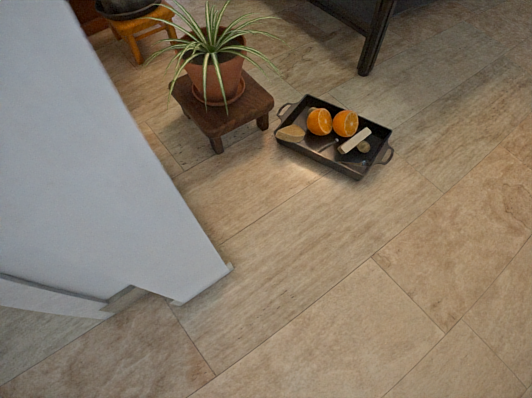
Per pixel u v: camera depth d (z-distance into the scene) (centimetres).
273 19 143.6
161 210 37.1
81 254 33.3
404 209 94.3
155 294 81.6
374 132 106.7
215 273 76.1
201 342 75.8
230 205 94.8
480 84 123.4
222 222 92.0
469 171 101.4
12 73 15.3
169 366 72.8
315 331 77.3
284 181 99.1
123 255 39.7
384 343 75.7
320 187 98.1
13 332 74.9
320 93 118.6
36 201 23.5
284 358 74.1
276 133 97.1
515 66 131.0
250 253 87.4
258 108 93.7
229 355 74.4
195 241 51.7
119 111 22.4
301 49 132.0
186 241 49.3
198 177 99.7
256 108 93.6
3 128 17.3
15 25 13.5
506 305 79.5
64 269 50.3
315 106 112.4
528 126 112.3
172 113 113.3
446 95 119.3
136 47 119.6
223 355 74.4
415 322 78.1
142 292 78.3
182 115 112.8
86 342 74.9
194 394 69.8
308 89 119.7
